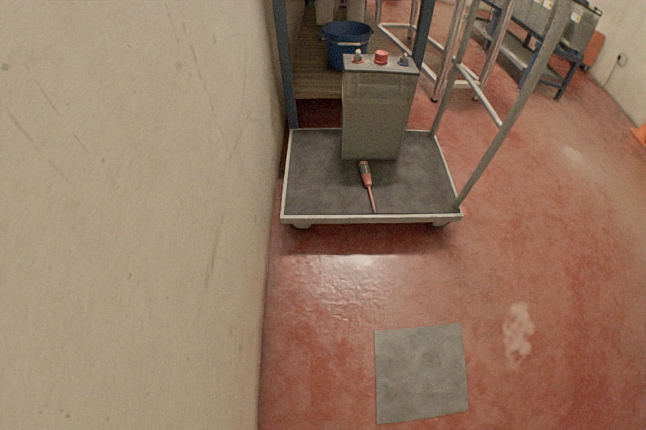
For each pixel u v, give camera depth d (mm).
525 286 788
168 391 254
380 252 902
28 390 79
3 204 89
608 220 908
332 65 1150
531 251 863
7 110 85
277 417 615
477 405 588
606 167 1123
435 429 566
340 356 718
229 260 530
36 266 115
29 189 112
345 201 829
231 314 519
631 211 925
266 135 877
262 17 722
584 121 1396
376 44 1356
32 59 94
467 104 1390
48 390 96
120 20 175
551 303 736
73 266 152
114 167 207
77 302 151
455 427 560
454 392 622
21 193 105
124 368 190
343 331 760
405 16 2347
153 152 272
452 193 835
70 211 153
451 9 2739
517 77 1666
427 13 717
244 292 619
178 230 333
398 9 2510
